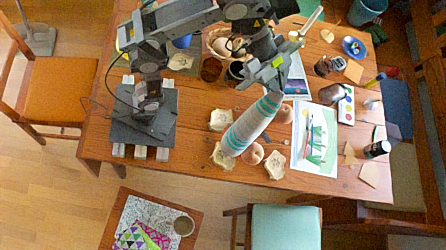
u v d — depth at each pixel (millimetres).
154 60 622
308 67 1124
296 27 1189
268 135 1035
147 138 988
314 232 1173
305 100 1077
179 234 1169
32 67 1467
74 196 1711
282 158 995
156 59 618
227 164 995
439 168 1304
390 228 1189
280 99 645
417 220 1194
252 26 536
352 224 1246
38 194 1715
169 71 1114
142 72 680
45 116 1364
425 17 1405
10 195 1714
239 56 1097
